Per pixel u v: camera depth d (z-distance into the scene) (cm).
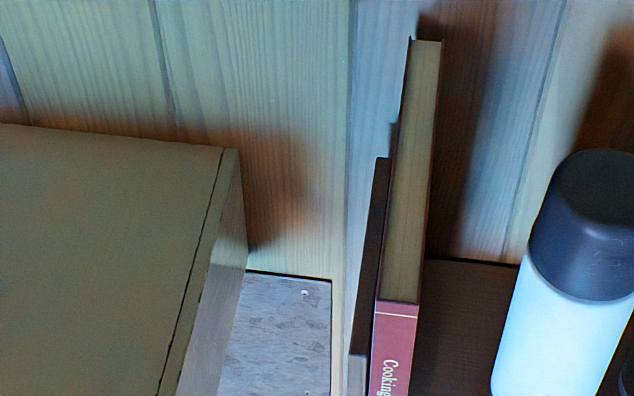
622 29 66.2
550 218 60.1
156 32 72.6
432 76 64.6
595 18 65.8
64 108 80.4
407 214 57.6
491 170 78.8
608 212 58.0
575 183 59.4
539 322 66.1
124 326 70.7
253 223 88.9
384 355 58.0
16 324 70.9
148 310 71.5
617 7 64.9
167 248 74.8
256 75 74.3
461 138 76.4
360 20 68.7
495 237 85.4
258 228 89.4
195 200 77.7
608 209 58.1
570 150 75.8
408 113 62.5
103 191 78.3
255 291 96.5
